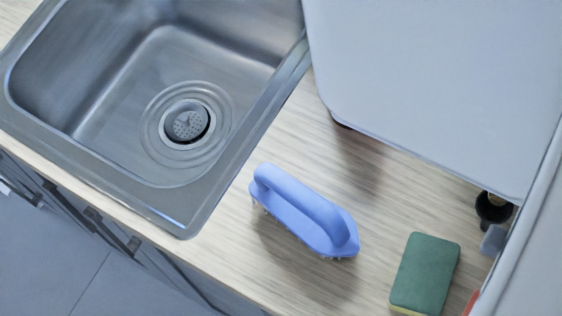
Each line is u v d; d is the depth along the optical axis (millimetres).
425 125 563
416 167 861
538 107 449
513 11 382
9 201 1979
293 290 809
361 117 617
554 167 285
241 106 1234
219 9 1192
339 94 602
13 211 1960
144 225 874
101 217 1176
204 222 863
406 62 499
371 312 783
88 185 913
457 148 565
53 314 1791
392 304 756
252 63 1266
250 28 1190
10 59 1043
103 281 1819
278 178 786
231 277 827
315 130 905
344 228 772
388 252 815
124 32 1270
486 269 786
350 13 485
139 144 1227
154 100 1269
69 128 1236
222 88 1258
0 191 2000
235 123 1221
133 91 1283
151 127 1243
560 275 262
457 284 784
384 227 830
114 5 1208
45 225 1923
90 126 1256
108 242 1587
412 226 825
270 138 908
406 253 778
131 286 1802
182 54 1308
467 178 614
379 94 563
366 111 602
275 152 898
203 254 845
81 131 1252
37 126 971
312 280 811
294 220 811
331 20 507
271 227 850
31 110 1099
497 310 261
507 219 744
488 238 371
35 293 1827
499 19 397
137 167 1205
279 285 814
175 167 1197
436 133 564
